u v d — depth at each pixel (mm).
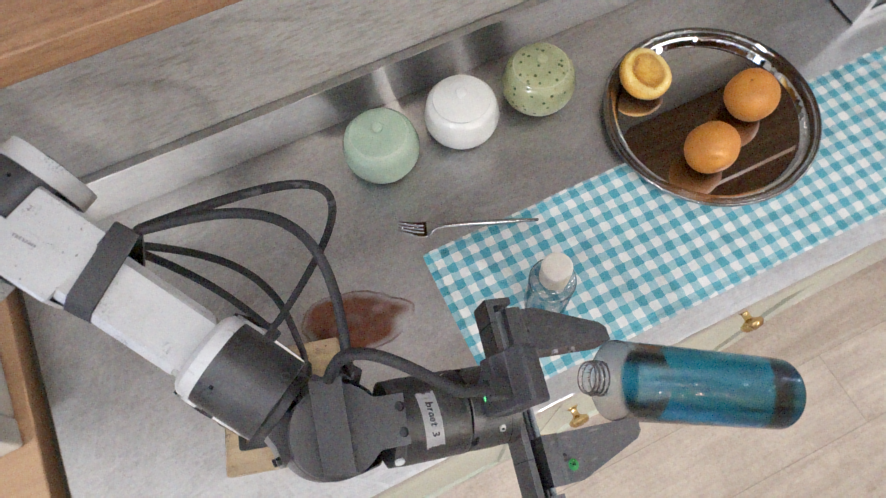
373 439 394
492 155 905
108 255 393
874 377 1669
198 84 772
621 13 998
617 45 974
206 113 819
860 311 1737
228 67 770
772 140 903
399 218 871
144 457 758
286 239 862
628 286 826
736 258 838
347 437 378
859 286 1764
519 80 869
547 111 889
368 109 934
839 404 1644
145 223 400
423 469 747
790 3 998
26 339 843
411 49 880
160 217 411
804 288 1137
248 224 872
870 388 1658
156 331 395
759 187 874
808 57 959
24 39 413
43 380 797
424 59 894
